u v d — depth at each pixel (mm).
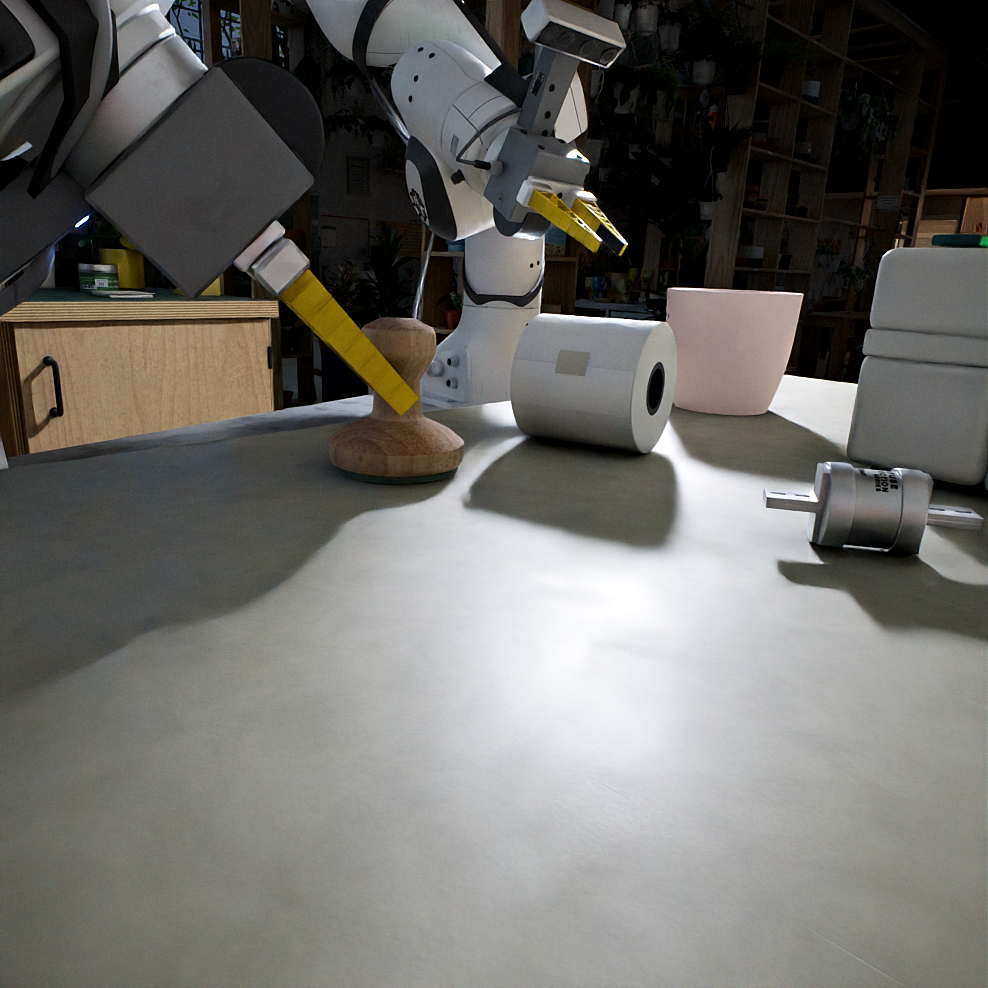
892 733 159
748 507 312
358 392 5199
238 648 183
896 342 349
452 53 717
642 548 261
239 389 1723
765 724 161
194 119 253
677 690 173
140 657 178
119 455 354
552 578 232
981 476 335
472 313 1069
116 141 249
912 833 131
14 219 260
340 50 843
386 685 170
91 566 228
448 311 3602
